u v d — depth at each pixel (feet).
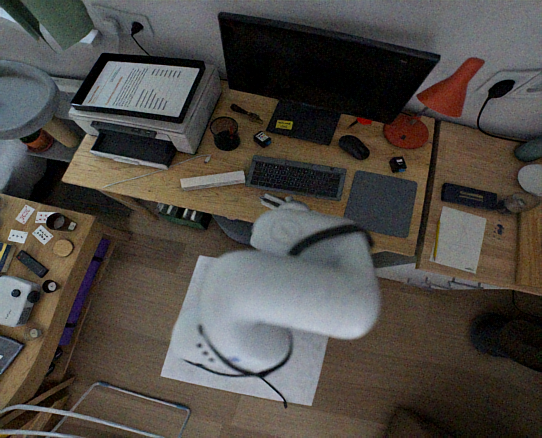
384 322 4.992
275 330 1.138
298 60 2.420
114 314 5.092
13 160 4.383
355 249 1.153
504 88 2.579
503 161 3.167
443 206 3.025
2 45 3.882
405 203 3.031
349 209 3.022
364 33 2.472
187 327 1.401
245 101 3.411
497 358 4.780
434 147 3.399
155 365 4.854
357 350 4.877
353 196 3.060
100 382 4.724
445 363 4.771
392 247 2.921
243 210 3.049
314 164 3.121
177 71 2.920
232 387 2.530
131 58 2.954
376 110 2.778
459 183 3.098
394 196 3.053
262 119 3.342
